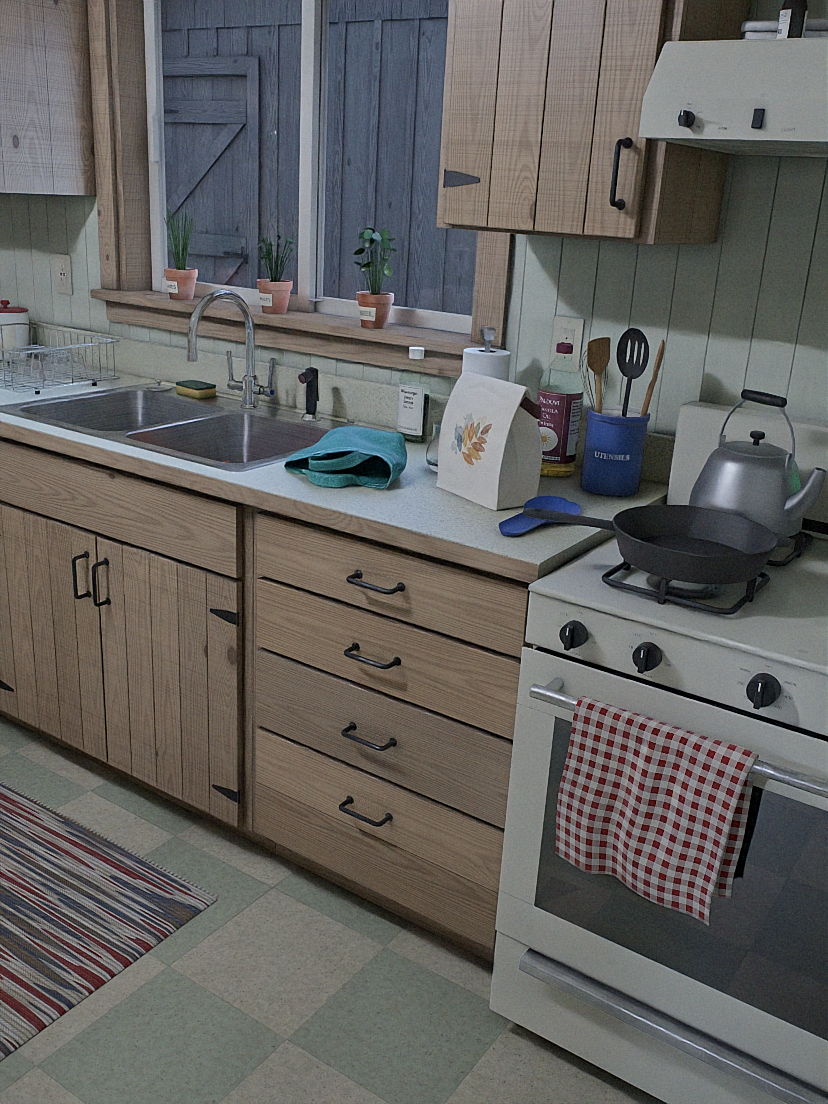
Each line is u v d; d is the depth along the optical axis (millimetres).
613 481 2018
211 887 2246
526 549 1697
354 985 1994
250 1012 1915
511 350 2287
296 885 2268
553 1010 1794
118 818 2467
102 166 2838
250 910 2182
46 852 2319
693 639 1478
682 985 1622
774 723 1451
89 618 2390
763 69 1472
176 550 2159
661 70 1551
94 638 2398
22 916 2117
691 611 1534
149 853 2346
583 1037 1771
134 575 2258
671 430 2125
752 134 1475
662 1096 1706
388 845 2021
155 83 2803
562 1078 1811
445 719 1863
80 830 2404
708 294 2014
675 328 2068
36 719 2624
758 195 1917
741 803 1445
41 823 2421
